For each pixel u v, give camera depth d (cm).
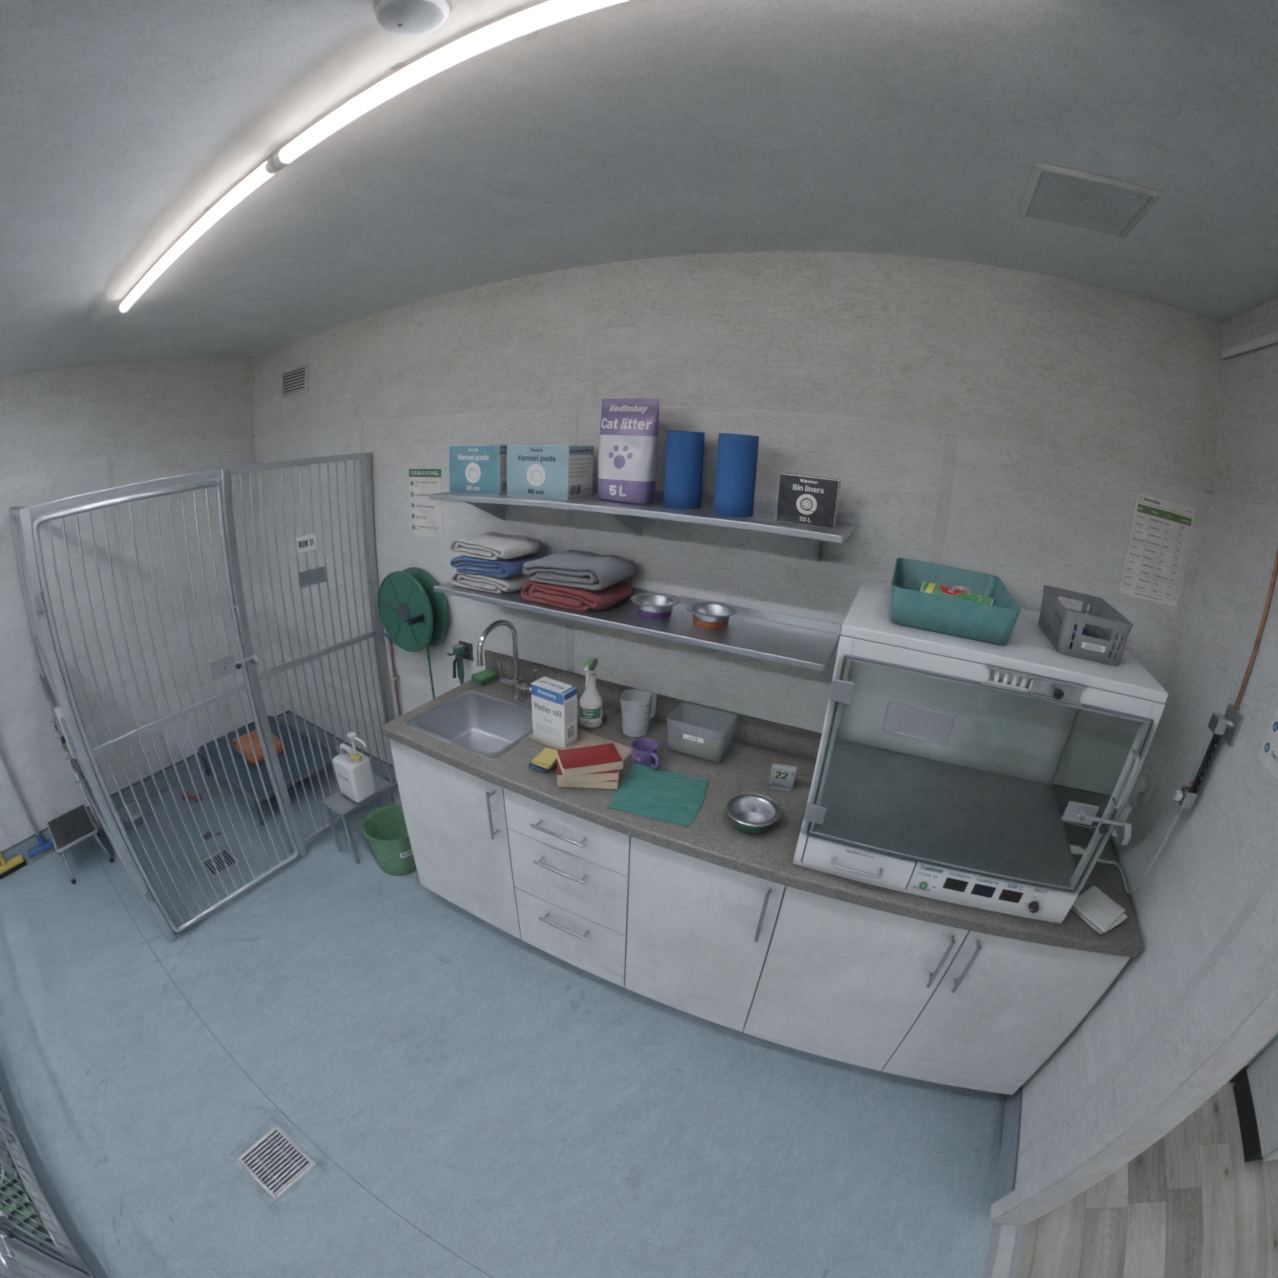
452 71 52.8
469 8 38.2
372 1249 79.8
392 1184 102.4
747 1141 128.4
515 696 215.2
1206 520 105.5
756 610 177.5
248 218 89.3
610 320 169.2
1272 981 43.2
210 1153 89.7
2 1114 46.6
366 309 203.2
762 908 135.8
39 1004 104.2
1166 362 99.0
